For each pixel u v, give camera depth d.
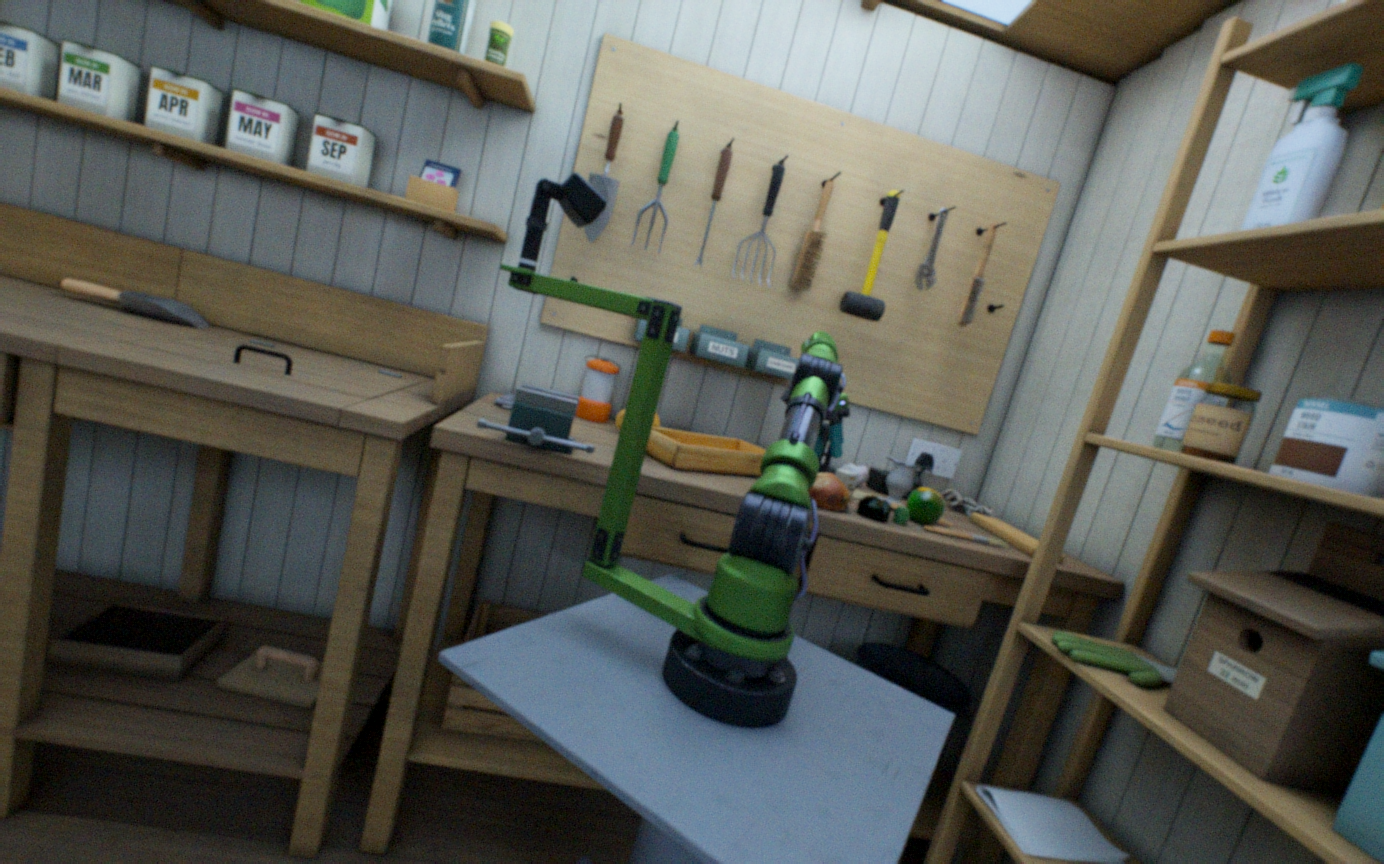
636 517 1.151
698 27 1.512
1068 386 1.560
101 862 1.087
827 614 1.821
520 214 1.544
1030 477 1.616
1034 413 1.657
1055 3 1.461
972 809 1.511
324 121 1.367
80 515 1.560
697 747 0.681
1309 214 0.919
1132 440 1.342
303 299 1.506
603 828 1.441
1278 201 0.947
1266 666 0.807
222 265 1.475
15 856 1.061
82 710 1.161
